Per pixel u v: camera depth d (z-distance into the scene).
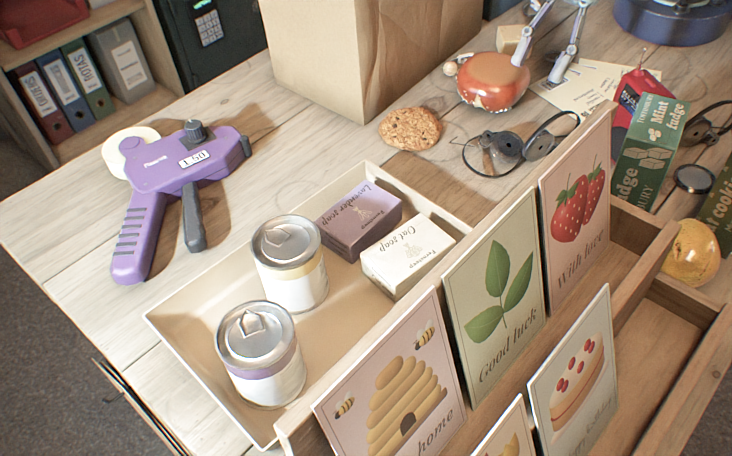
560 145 0.456
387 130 0.771
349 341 0.576
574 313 0.517
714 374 0.540
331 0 0.688
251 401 0.525
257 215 0.695
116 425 1.498
